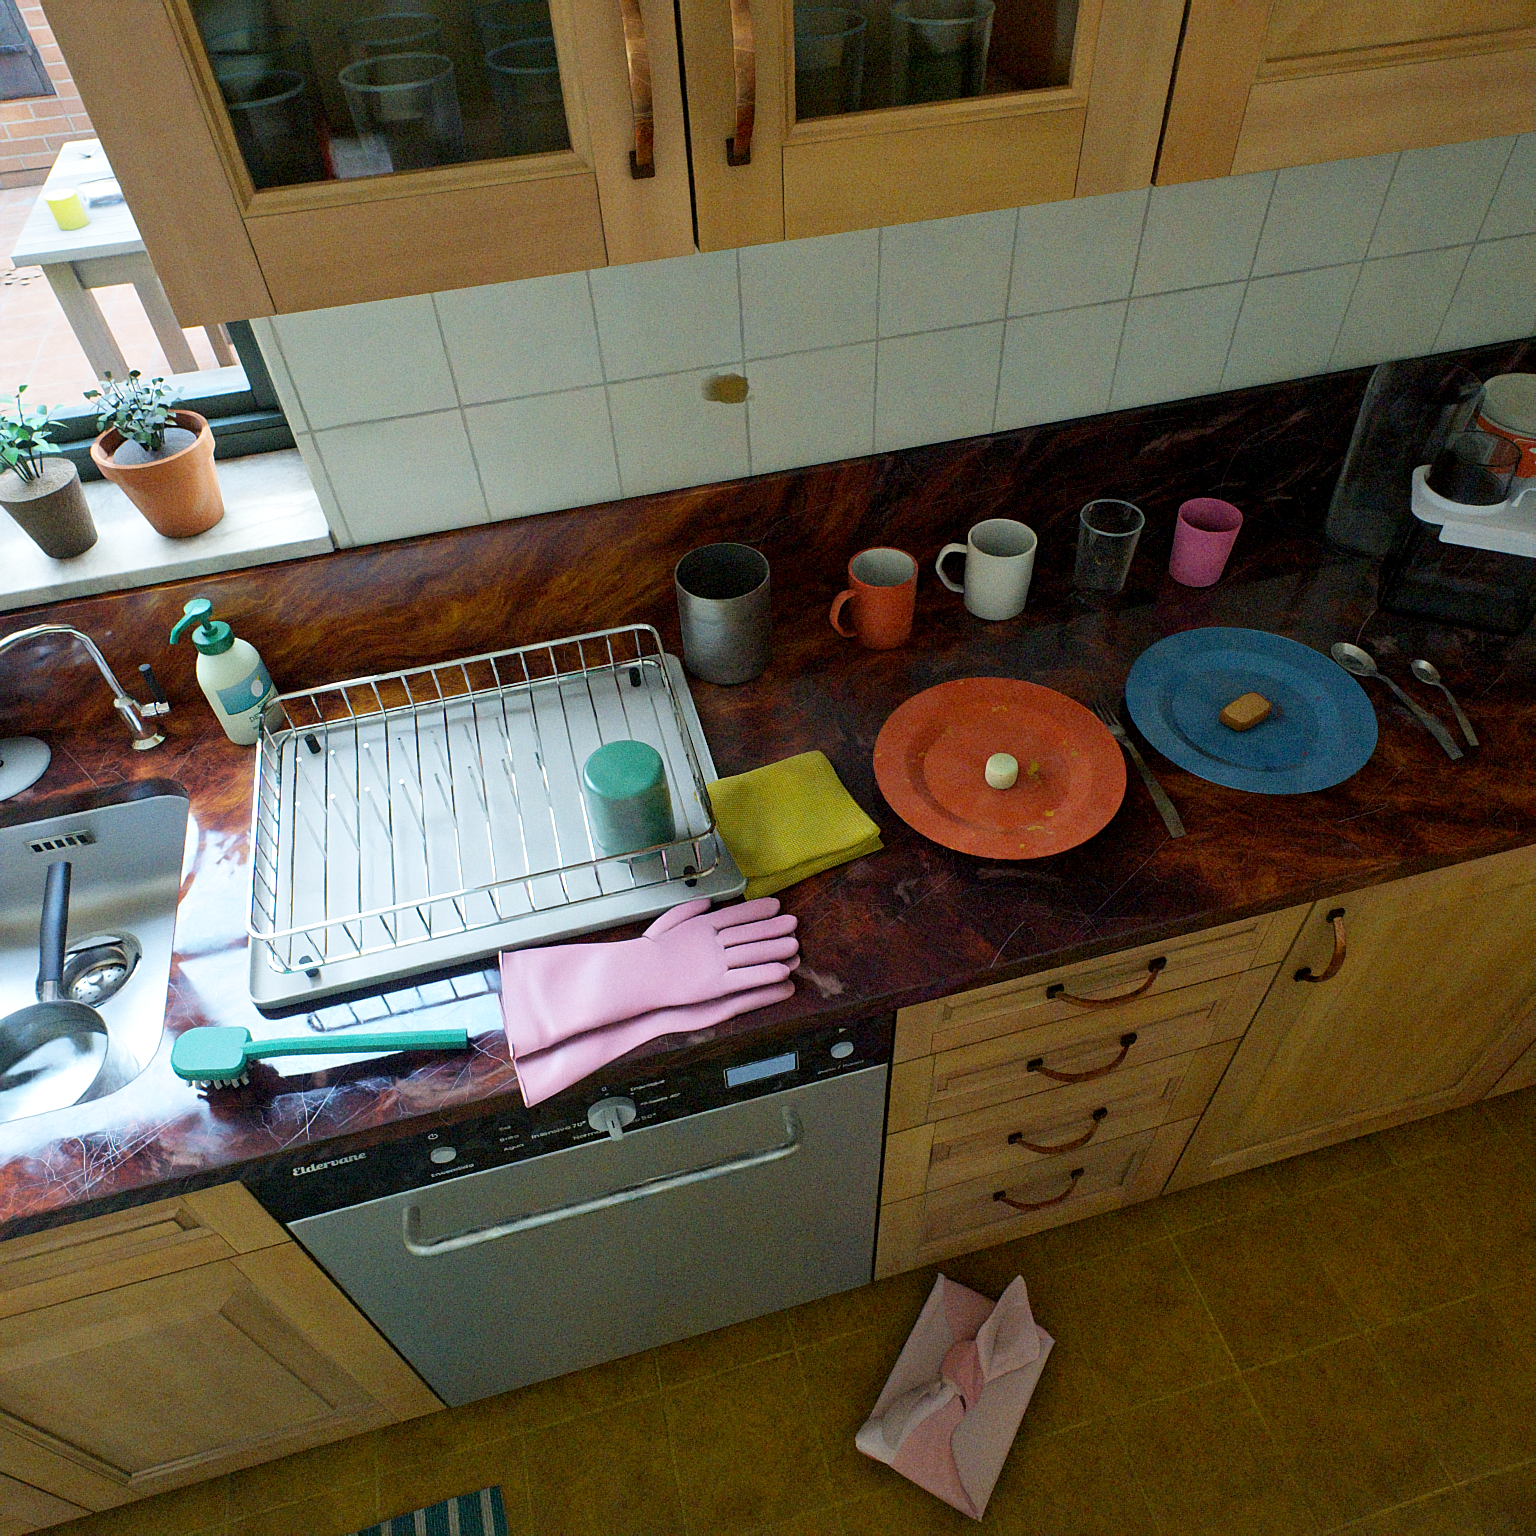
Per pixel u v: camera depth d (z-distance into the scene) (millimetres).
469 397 1155
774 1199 1304
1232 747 1200
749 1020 1001
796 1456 1555
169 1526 1524
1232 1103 1487
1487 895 1244
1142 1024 1252
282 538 1216
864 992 1016
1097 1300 1680
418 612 1307
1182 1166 1613
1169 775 1183
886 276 1181
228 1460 1442
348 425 1143
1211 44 784
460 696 1260
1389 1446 1539
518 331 1121
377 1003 1026
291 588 1242
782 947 1036
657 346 1169
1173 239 1238
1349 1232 1735
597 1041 985
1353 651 1298
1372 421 1487
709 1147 1167
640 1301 1419
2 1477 1294
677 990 1009
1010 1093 1279
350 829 1096
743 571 1302
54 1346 1119
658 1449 1566
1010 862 1112
